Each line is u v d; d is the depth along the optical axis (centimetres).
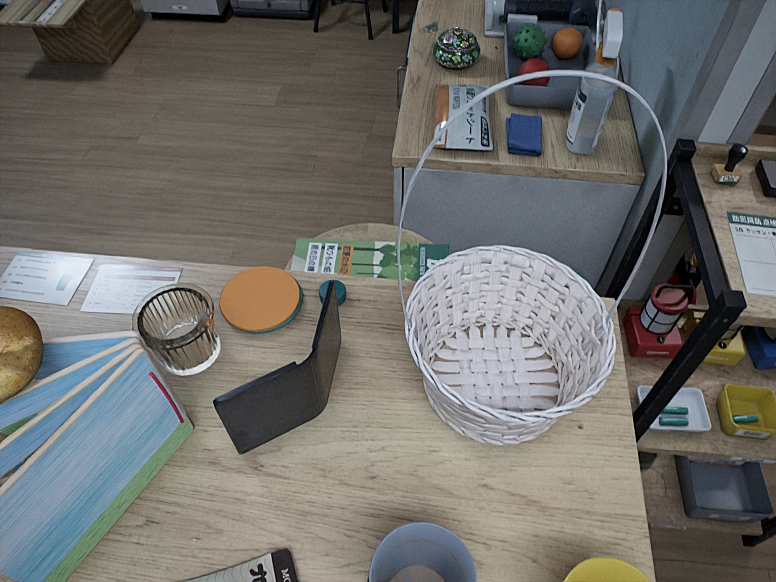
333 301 56.1
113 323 64.9
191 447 56.2
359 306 66.4
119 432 47.0
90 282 68.5
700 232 80.8
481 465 55.2
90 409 42.9
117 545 50.6
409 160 105.8
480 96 34.1
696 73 85.3
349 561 50.0
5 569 41.7
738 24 75.0
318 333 51.7
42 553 44.6
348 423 57.8
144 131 237.8
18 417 44.5
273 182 219.0
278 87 256.4
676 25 94.4
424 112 113.2
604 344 52.7
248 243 200.3
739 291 71.5
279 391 51.0
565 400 57.1
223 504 52.9
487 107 109.8
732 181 85.9
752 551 139.5
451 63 119.2
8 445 40.9
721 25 77.7
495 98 116.1
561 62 123.7
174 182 219.1
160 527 51.6
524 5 128.1
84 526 48.0
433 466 55.1
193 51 274.7
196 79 260.4
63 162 226.3
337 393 59.8
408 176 108.8
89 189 216.9
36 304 66.5
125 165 225.0
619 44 89.3
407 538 43.9
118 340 46.7
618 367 61.6
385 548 42.4
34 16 233.7
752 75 80.5
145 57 271.7
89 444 44.4
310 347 63.1
